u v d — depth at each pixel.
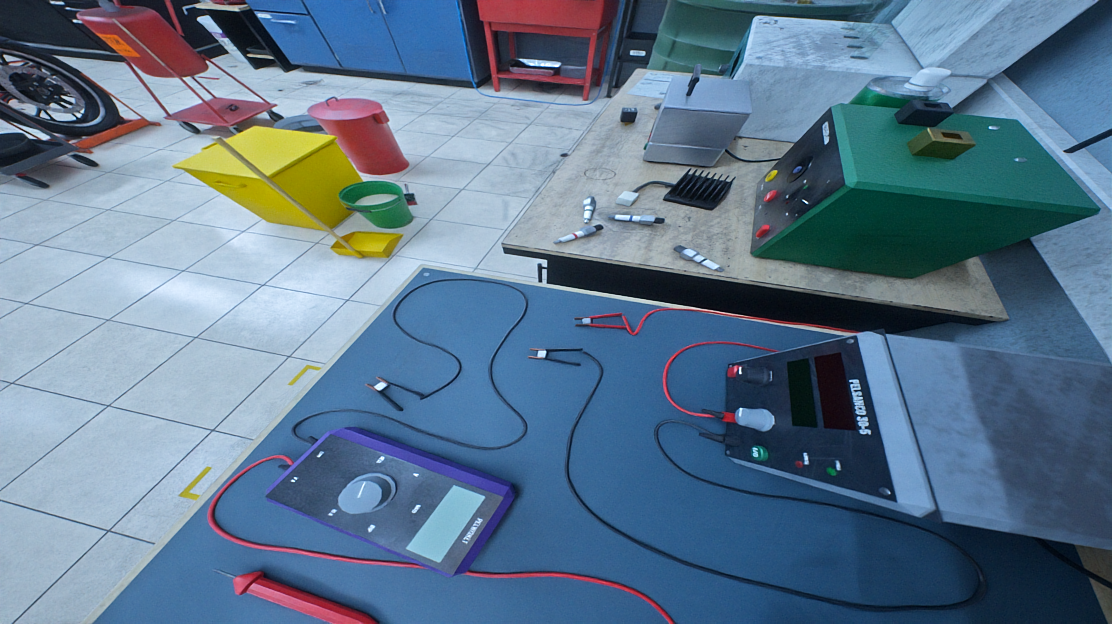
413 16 2.247
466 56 2.444
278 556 0.240
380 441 0.267
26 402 1.112
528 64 2.687
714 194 0.475
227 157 1.322
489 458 0.282
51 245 1.563
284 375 1.184
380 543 0.221
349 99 1.654
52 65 1.851
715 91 0.494
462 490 0.240
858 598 0.231
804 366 0.226
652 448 0.289
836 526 0.256
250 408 1.111
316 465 0.249
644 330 0.363
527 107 2.541
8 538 0.890
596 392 0.319
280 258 1.533
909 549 0.248
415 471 0.248
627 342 0.353
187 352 1.234
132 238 1.600
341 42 2.529
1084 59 0.428
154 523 0.915
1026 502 0.138
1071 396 0.167
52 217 1.684
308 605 0.218
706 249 0.443
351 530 0.225
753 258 0.434
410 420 0.300
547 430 0.297
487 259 1.549
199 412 1.100
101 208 1.733
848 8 0.775
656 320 0.371
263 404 1.120
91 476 0.982
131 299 1.378
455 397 0.314
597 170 0.556
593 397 0.316
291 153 1.348
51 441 1.039
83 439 1.044
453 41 2.357
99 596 0.822
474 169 2.009
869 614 0.226
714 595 0.231
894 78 0.417
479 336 0.355
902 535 0.253
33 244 1.566
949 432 0.156
